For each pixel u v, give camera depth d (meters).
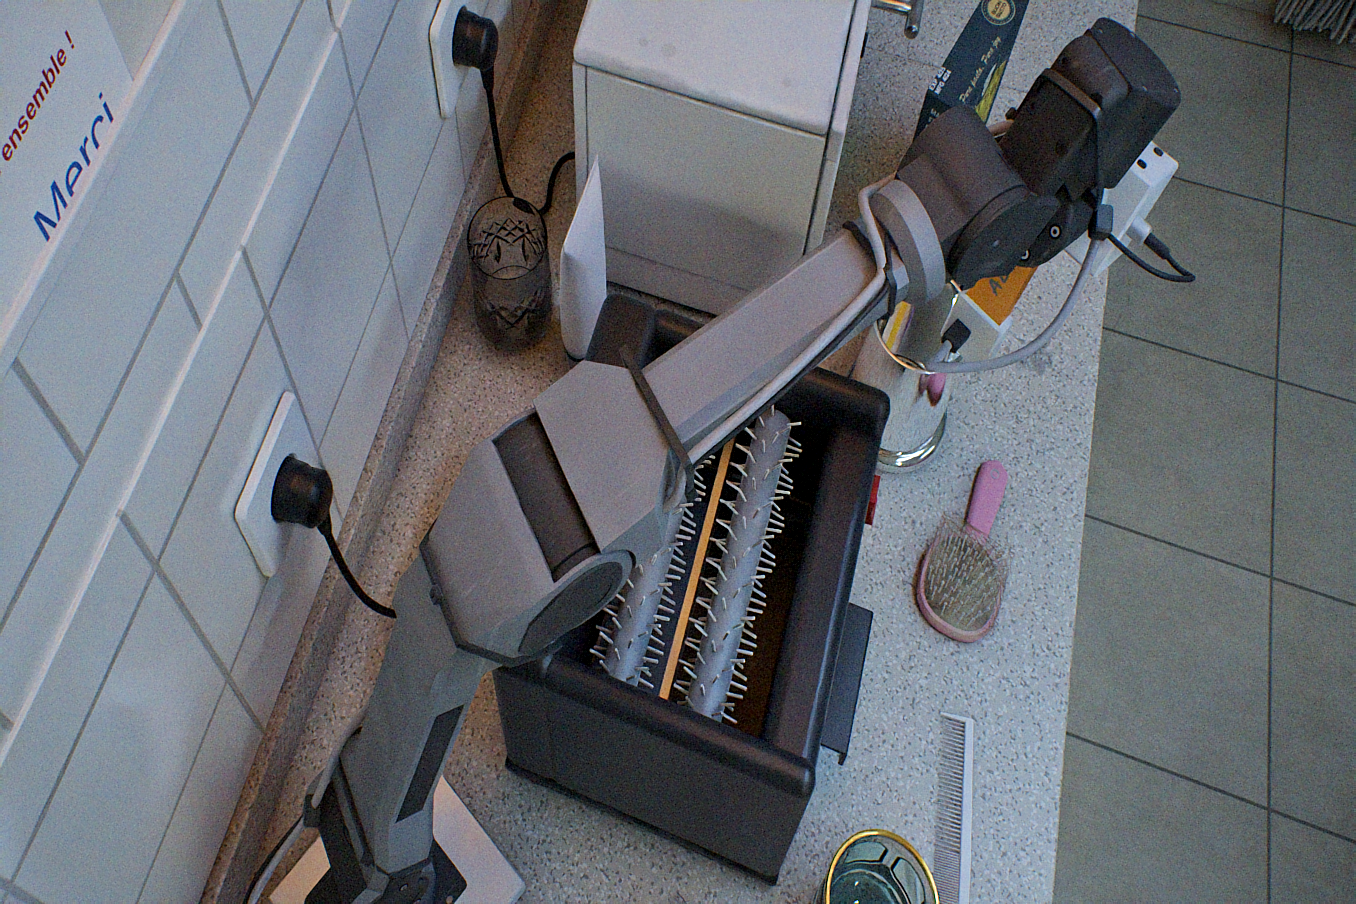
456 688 0.648
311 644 0.952
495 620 0.604
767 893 0.940
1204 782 1.927
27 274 0.547
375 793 0.724
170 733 0.768
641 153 1.001
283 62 0.735
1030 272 0.751
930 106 1.023
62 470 0.600
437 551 0.628
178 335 0.679
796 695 0.808
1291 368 2.235
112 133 0.581
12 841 0.626
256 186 0.732
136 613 0.693
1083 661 1.996
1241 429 2.181
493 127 1.070
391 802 0.717
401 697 0.666
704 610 1.000
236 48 0.678
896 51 1.288
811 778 0.763
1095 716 1.960
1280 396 2.211
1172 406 2.195
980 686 1.013
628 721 0.777
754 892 0.940
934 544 1.031
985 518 1.061
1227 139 2.441
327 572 0.976
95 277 0.593
